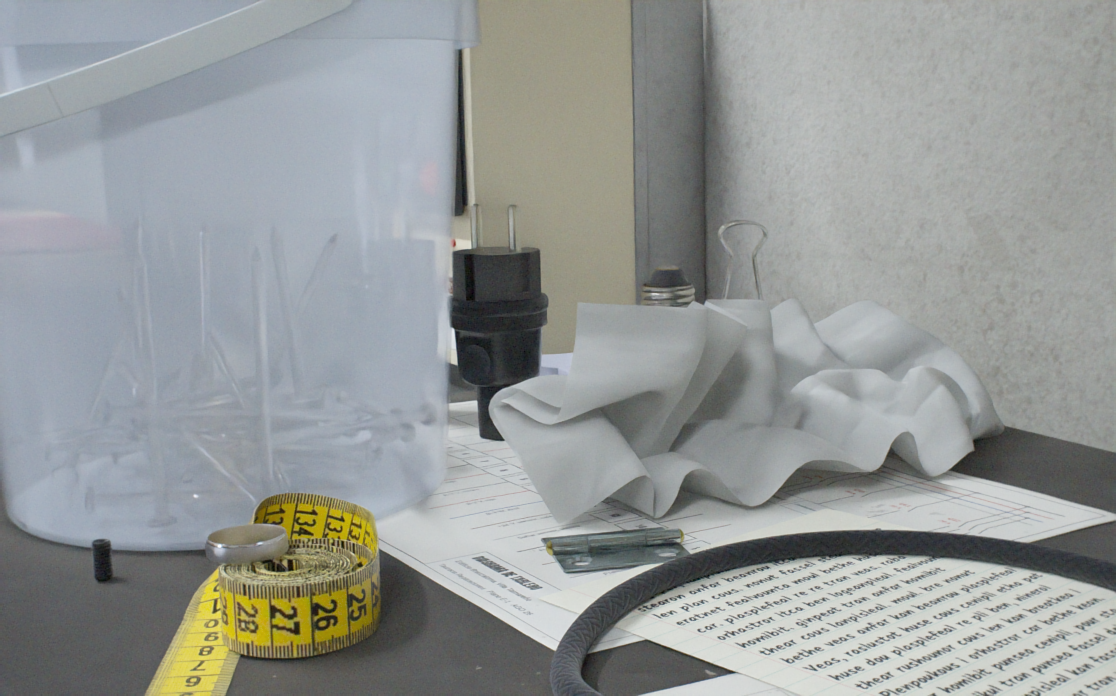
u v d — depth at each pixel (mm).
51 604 409
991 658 351
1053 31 568
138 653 370
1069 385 579
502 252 580
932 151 633
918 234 646
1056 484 510
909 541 428
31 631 388
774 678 342
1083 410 574
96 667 362
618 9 743
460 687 344
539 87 727
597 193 751
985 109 604
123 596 415
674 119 770
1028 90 582
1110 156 550
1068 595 394
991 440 577
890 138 656
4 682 354
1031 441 574
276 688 346
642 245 769
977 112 608
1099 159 555
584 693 308
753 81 741
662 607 392
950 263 630
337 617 367
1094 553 433
